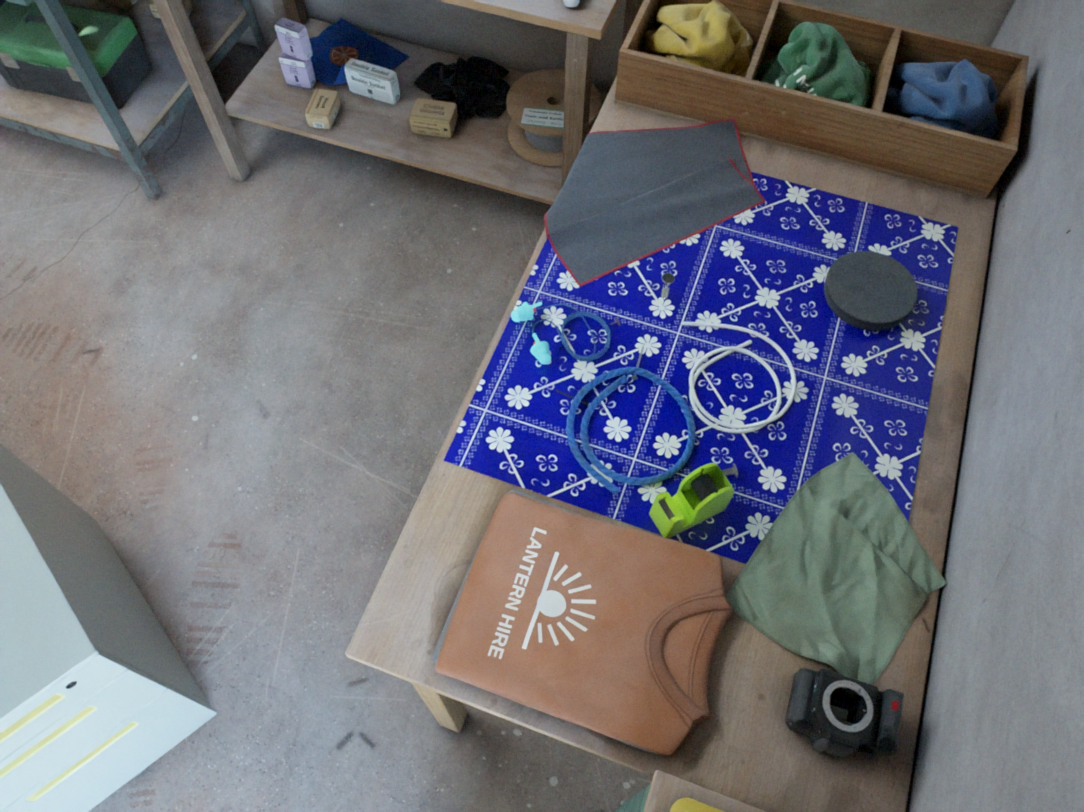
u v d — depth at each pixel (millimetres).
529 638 1126
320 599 2000
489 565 1178
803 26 1545
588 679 1101
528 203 2579
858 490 1261
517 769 1823
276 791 1802
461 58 2564
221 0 2731
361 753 1839
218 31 2659
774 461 1285
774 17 1625
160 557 2050
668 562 1176
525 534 1196
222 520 2094
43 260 2482
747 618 1172
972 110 1466
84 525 1879
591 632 1130
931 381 1351
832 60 1546
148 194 2578
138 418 2231
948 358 1373
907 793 1066
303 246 2504
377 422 2224
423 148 2415
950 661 1087
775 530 1231
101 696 1444
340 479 2146
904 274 1417
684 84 1559
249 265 2470
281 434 2208
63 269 2466
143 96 2521
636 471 1278
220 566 2038
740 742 1096
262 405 2249
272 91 2528
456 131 2447
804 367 1364
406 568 1208
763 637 1160
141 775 1817
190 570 2034
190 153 2684
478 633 1129
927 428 1313
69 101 2513
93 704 1445
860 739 1032
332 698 1893
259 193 2603
